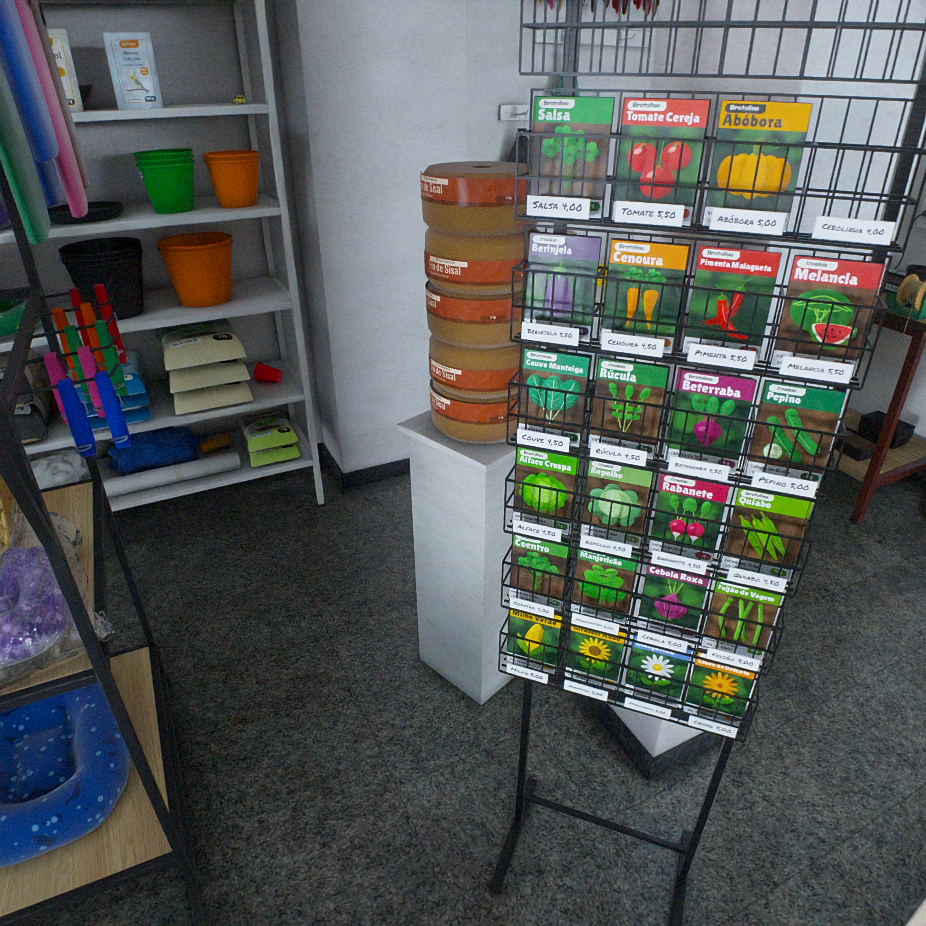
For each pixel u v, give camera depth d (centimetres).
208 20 219.0
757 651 106.1
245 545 256.6
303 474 302.5
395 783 169.4
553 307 92.0
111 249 224.6
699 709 112.5
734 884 146.4
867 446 274.5
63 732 157.4
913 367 232.3
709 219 79.6
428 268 140.0
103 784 140.6
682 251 82.8
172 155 201.5
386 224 247.1
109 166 225.8
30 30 82.2
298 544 257.2
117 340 138.2
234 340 237.1
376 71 221.1
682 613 109.3
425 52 225.0
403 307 265.7
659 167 78.6
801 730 182.1
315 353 285.8
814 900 142.8
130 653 186.4
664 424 90.6
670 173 78.4
